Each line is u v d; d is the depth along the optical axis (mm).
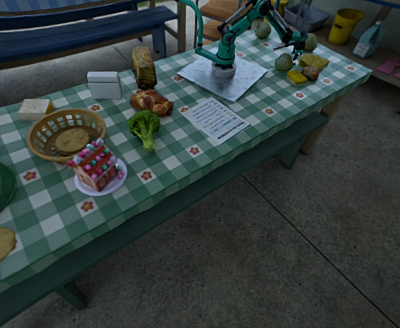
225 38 1353
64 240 878
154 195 1015
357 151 2261
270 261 1625
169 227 1723
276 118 1330
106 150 871
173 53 3084
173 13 2724
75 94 1349
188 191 1389
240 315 1434
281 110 1371
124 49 3067
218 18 2690
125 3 2820
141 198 993
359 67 1672
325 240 1735
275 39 1850
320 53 1760
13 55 2222
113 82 1279
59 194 984
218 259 1612
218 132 1240
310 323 1437
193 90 1435
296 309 1471
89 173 838
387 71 2631
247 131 1258
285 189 1970
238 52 1714
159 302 1449
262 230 1750
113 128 1216
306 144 2146
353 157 2215
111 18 2562
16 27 2535
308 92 1483
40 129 1102
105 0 2272
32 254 846
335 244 1723
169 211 1308
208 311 1436
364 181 2062
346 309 1494
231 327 1398
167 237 1680
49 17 2510
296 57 1556
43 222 913
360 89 2836
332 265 1636
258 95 1441
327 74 1607
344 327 1443
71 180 1025
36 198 969
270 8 1242
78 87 1386
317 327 1429
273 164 2116
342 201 1934
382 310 1514
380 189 2023
